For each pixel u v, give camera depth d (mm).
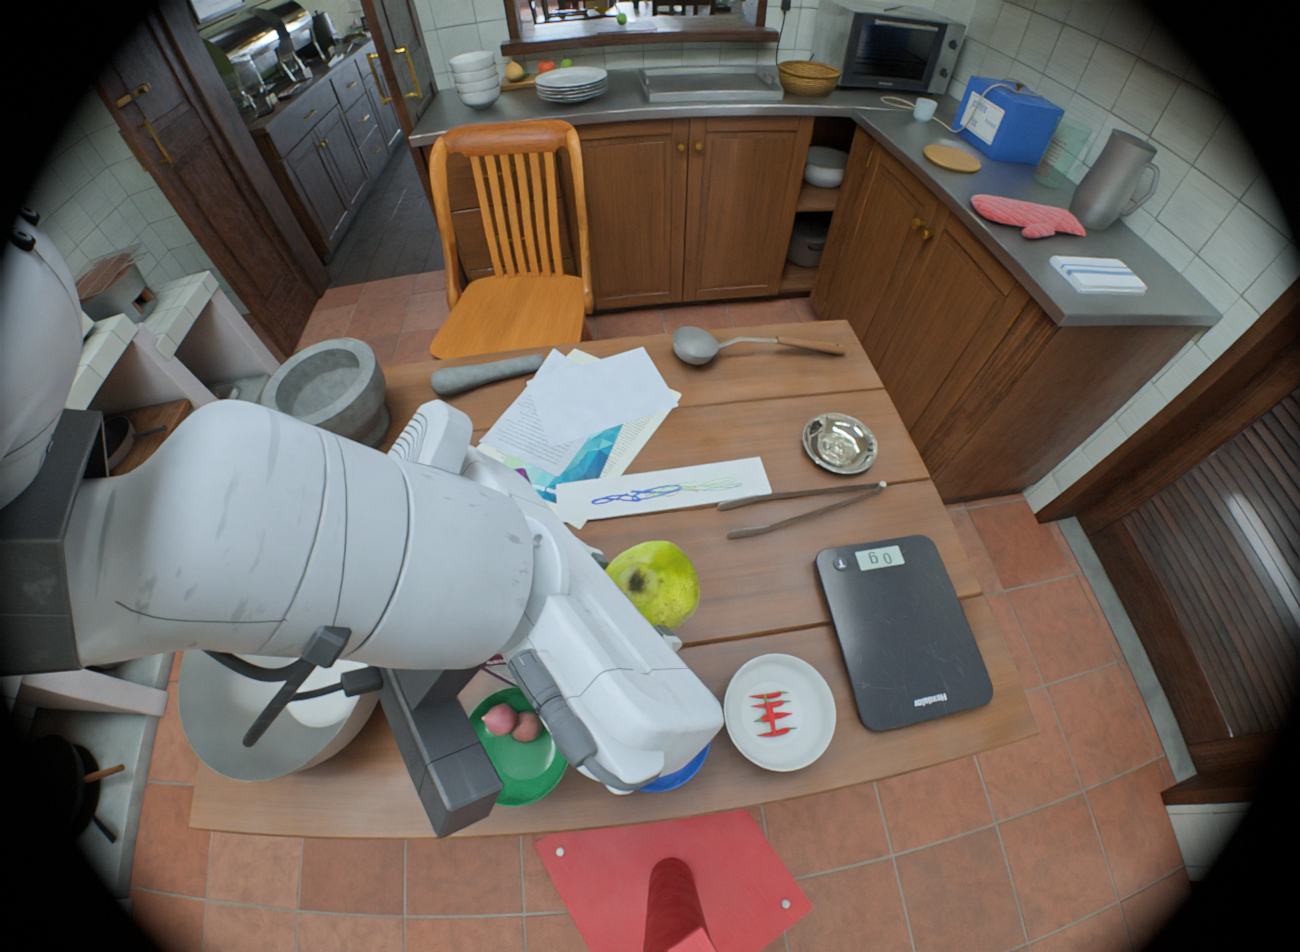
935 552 573
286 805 436
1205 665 1012
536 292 1488
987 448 1213
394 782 456
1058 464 1368
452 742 188
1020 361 934
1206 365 867
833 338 817
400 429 722
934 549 575
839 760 465
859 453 679
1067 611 1305
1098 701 1151
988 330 1015
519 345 1338
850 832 1032
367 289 2279
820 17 1457
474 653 159
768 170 1557
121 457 1280
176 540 86
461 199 1508
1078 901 882
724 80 1487
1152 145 874
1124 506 1275
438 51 1472
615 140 1424
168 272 1845
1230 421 923
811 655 527
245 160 1648
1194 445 1030
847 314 1696
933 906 924
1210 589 1007
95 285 1292
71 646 73
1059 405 1074
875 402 734
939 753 461
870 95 1453
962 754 459
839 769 460
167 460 94
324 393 687
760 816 1064
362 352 638
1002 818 1017
